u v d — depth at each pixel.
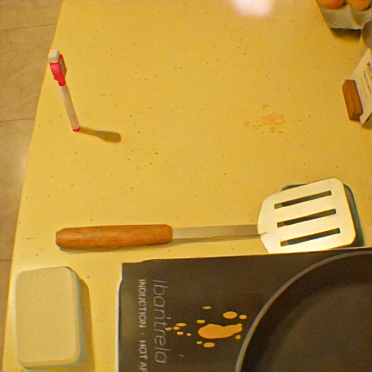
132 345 0.360
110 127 0.551
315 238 0.472
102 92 0.581
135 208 0.495
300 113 0.566
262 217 0.481
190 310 0.376
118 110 0.565
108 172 0.518
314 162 0.528
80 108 0.567
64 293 0.416
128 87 0.586
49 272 0.426
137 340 0.362
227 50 0.623
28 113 1.700
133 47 0.626
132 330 0.367
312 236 0.474
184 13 0.667
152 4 0.679
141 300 0.380
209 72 0.600
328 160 0.529
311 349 0.354
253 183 0.512
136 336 0.364
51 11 2.036
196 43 0.630
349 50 0.632
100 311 0.436
